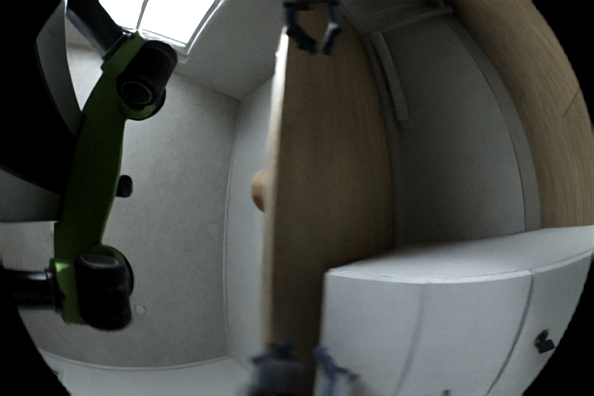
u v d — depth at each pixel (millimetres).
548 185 213
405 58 795
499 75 393
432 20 632
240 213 1666
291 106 320
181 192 1542
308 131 346
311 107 364
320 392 177
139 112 306
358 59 703
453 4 403
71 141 186
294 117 322
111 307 156
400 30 807
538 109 191
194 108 1670
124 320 172
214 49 1293
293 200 298
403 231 656
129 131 1173
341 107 466
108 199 275
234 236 1686
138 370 734
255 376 104
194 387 864
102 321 130
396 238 670
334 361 143
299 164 318
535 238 158
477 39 420
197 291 1500
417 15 616
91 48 636
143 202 1265
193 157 1655
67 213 186
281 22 1075
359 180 483
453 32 548
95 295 137
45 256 418
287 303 263
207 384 964
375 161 599
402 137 800
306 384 263
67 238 177
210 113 1808
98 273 153
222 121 1915
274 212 268
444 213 623
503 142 436
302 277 294
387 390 121
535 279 53
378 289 175
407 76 789
